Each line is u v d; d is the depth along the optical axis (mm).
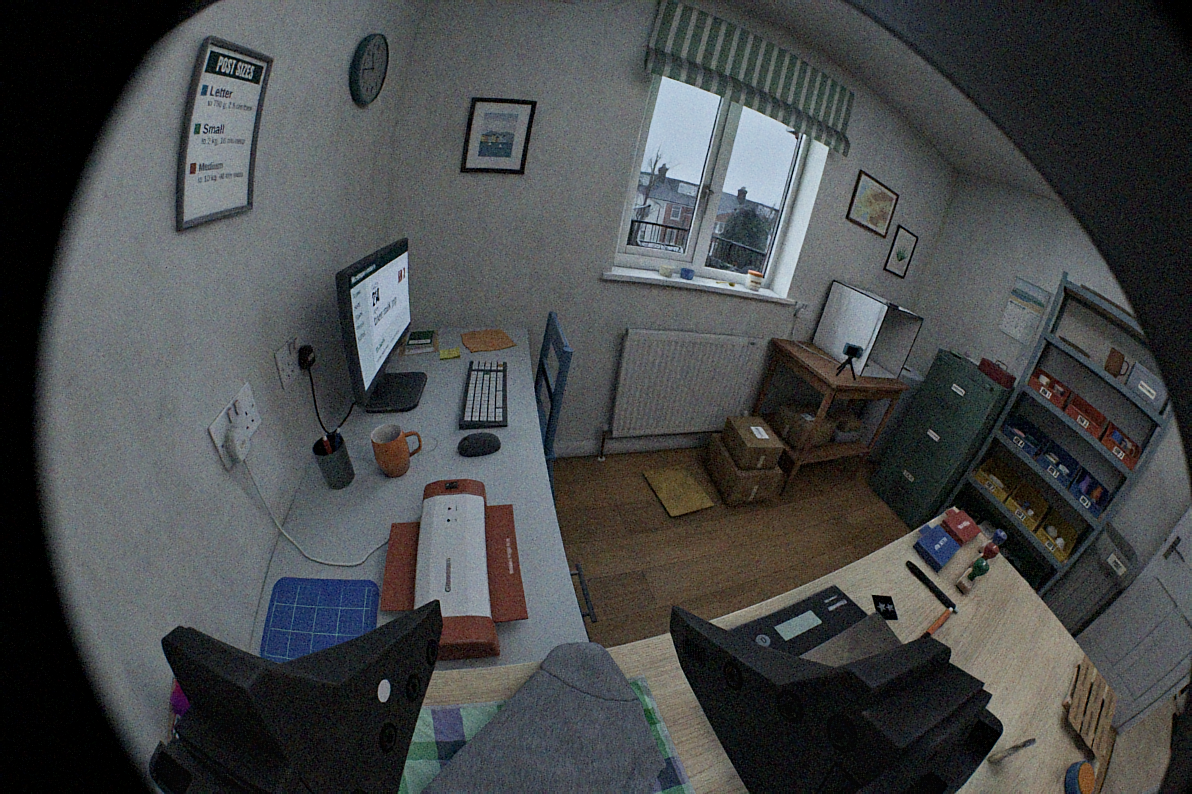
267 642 251
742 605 1390
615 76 1002
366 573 446
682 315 1759
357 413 760
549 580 563
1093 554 1000
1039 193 1285
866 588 480
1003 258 1701
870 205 1752
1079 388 1319
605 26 848
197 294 183
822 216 1707
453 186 1033
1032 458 1457
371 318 646
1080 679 265
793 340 2096
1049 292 1422
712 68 1060
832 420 2090
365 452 664
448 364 1076
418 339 1149
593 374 1753
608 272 1480
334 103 381
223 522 250
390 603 397
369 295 617
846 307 1881
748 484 1844
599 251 1426
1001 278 1749
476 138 955
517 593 491
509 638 455
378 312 688
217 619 174
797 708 57
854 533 1886
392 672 55
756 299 1867
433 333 1216
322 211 519
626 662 338
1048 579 1428
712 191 1580
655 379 1829
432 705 233
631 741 261
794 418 1995
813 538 1802
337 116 420
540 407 1498
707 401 2043
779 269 1955
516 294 1388
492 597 472
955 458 1723
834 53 1078
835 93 1254
